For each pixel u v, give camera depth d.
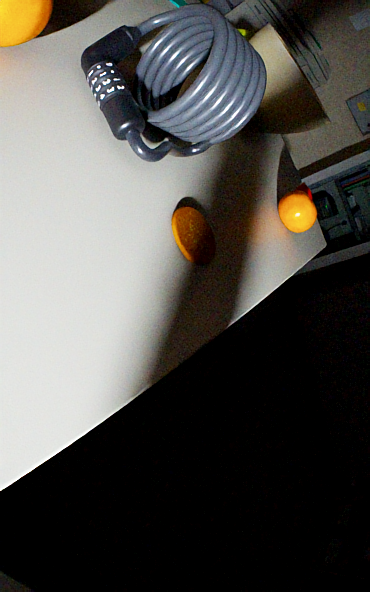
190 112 0.176
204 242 0.228
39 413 0.117
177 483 1.069
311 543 1.854
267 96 0.322
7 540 0.494
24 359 0.118
